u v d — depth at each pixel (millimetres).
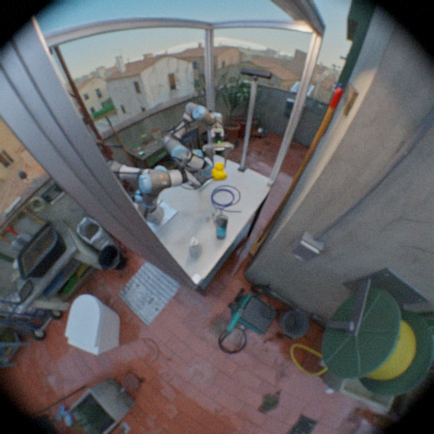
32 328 965
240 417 815
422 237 234
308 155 572
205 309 1411
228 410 862
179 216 914
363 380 311
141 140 1712
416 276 293
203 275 726
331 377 657
